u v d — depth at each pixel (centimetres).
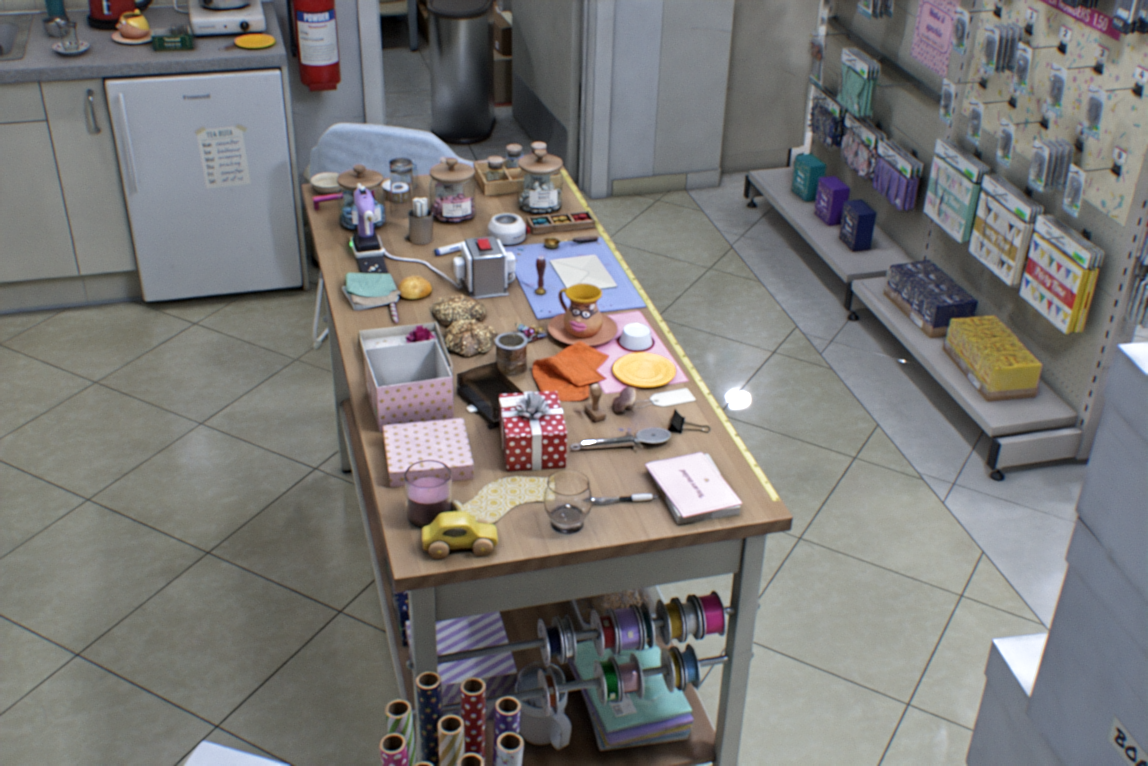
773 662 324.4
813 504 378.4
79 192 440.7
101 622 332.6
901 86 478.8
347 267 304.6
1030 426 386.9
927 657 327.0
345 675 318.2
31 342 446.8
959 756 300.5
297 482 383.2
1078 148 373.7
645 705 267.9
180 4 470.5
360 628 332.0
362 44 494.1
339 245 314.1
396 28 742.2
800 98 568.4
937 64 441.4
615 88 530.9
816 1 546.5
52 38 437.3
